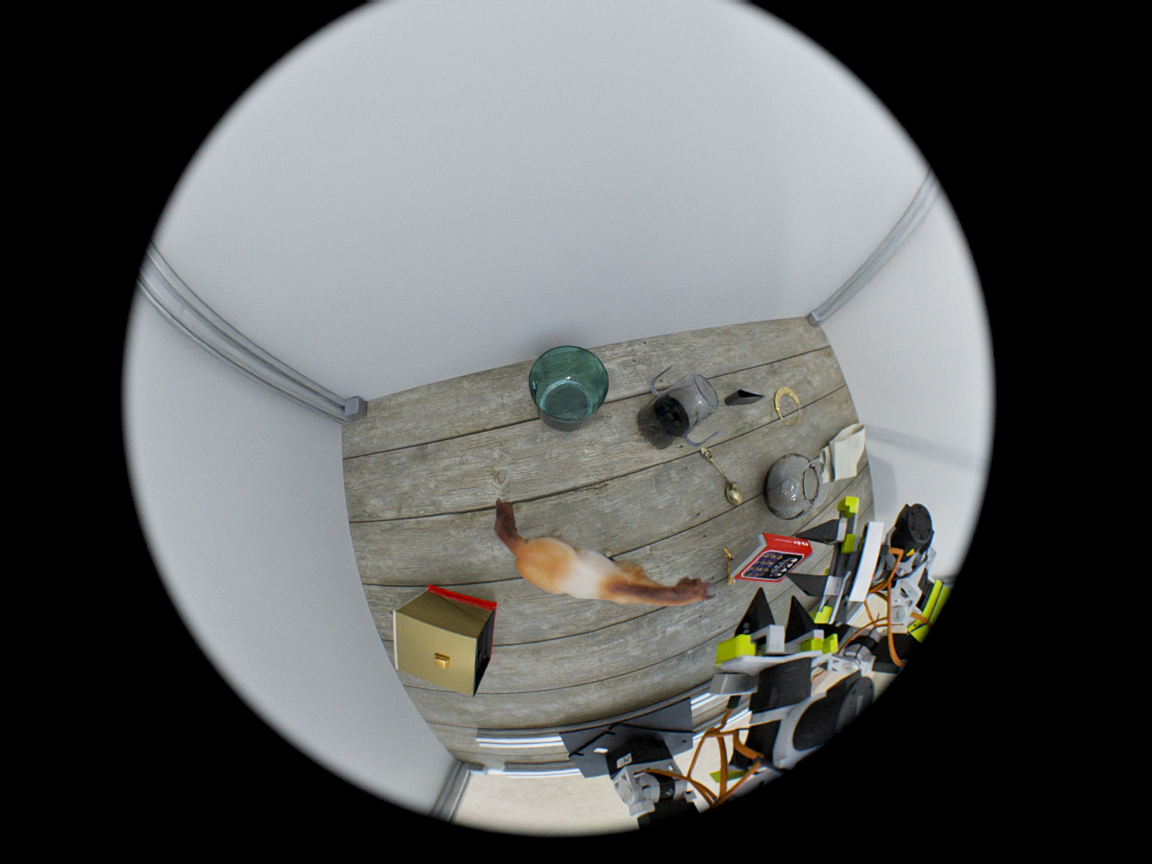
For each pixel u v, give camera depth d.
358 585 0.274
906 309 0.183
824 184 0.127
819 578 0.159
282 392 0.228
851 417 0.377
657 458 0.359
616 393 0.390
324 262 0.146
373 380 0.334
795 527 0.313
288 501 0.206
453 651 0.187
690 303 0.347
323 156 0.072
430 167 0.118
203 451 0.089
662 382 0.397
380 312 0.225
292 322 0.179
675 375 0.401
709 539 0.319
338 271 0.161
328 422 0.332
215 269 0.070
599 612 0.288
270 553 0.144
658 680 0.239
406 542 0.314
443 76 0.061
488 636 0.265
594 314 0.331
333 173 0.088
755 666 0.101
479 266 0.216
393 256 0.174
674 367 0.406
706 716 0.187
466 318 0.278
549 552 0.212
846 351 0.391
